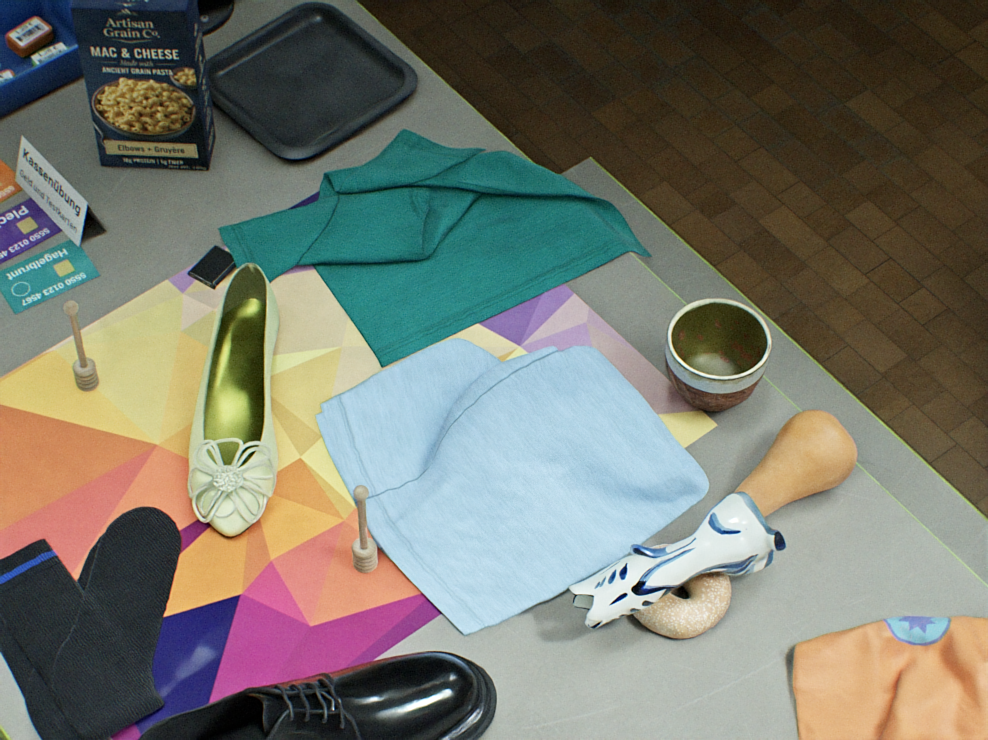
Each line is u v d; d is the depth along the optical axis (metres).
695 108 3.444
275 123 2.101
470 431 1.838
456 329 1.959
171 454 1.882
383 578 1.812
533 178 2.050
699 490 1.852
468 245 2.015
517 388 1.849
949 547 2.128
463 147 2.090
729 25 3.553
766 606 1.801
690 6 3.577
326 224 2.014
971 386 3.135
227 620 1.788
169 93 1.983
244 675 1.759
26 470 1.871
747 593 1.808
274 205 2.046
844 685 1.752
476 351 1.912
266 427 1.858
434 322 1.963
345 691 1.664
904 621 1.758
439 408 1.900
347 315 1.970
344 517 1.846
